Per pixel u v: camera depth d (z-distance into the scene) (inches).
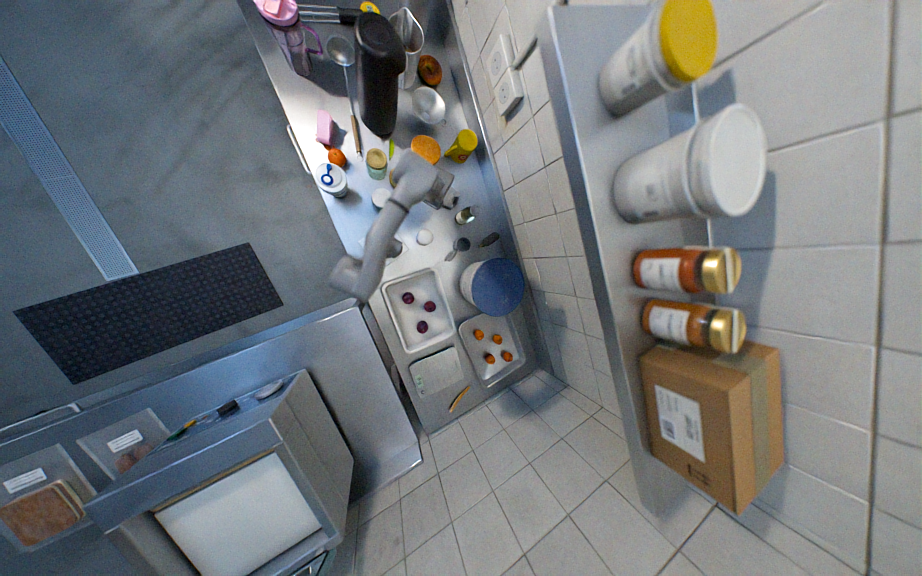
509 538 21.75
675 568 17.07
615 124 13.05
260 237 54.00
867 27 8.81
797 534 16.74
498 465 28.66
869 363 11.49
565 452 27.51
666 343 15.84
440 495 27.52
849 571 14.78
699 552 17.41
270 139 53.23
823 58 9.76
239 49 50.16
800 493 15.81
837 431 13.27
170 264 48.98
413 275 31.78
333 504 23.13
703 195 9.92
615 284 14.08
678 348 15.06
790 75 10.56
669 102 14.19
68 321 44.44
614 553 18.74
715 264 10.94
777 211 12.30
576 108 12.01
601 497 22.40
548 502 23.41
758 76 11.31
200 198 49.82
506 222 34.62
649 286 13.95
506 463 28.57
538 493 24.43
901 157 9.12
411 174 13.58
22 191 41.45
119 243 46.07
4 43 39.57
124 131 45.20
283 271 56.08
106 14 43.26
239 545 20.66
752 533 17.44
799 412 14.39
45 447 22.23
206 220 50.44
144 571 17.36
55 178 42.59
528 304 37.71
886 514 12.78
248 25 24.99
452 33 29.70
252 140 52.12
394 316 31.31
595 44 12.12
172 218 48.54
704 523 18.69
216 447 18.31
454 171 34.28
